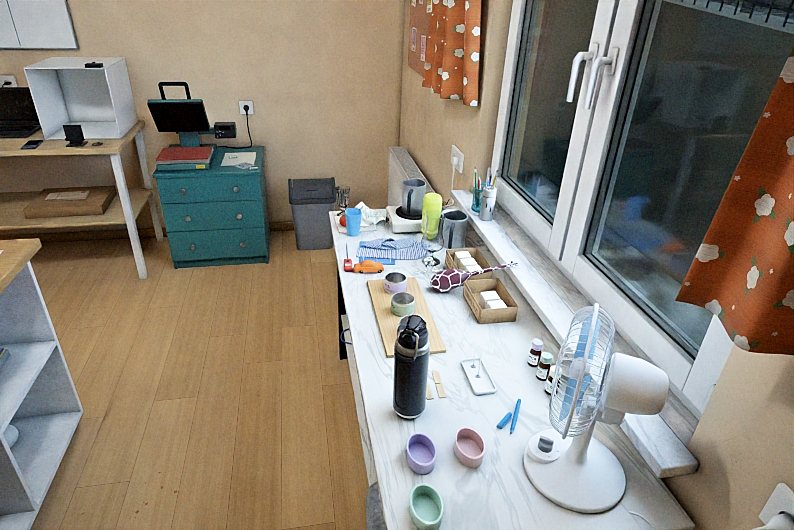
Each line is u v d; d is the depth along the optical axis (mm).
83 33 3058
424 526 966
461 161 2330
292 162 3664
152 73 3228
